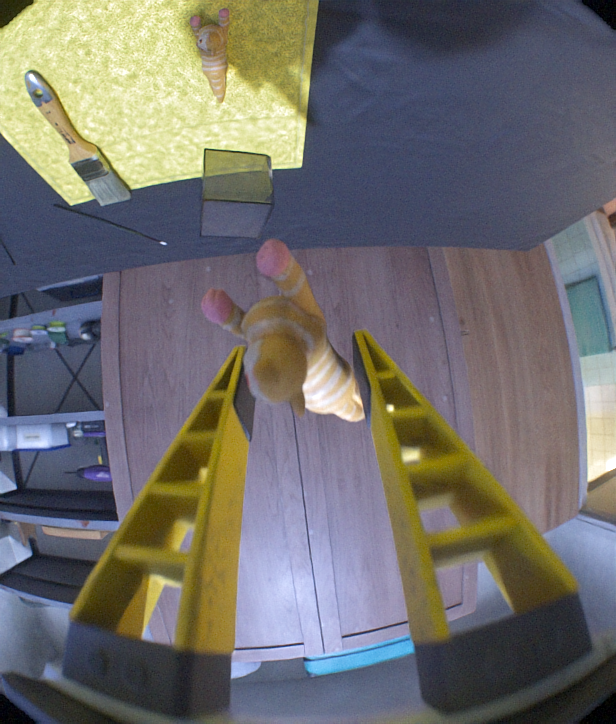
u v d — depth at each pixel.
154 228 0.430
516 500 1.149
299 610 0.681
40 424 0.861
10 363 1.167
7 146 0.183
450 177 0.379
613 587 0.821
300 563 0.700
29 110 0.156
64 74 0.140
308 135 0.294
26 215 0.302
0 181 0.222
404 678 1.016
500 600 1.259
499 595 1.262
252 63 0.191
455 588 0.732
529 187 0.387
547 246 1.384
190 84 0.200
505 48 0.159
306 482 0.728
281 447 0.733
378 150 0.326
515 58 0.167
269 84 0.217
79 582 0.908
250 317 0.081
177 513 0.061
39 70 0.121
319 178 0.375
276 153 0.314
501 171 0.356
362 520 0.736
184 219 0.424
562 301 1.348
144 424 0.714
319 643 0.670
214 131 0.265
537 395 1.220
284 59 0.191
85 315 0.907
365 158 0.340
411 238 0.575
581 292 2.015
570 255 2.124
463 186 0.400
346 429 0.762
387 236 0.561
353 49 0.186
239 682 1.081
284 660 1.126
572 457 1.206
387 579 0.721
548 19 0.102
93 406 1.203
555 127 0.248
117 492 0.676
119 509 0.671
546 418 1.212
